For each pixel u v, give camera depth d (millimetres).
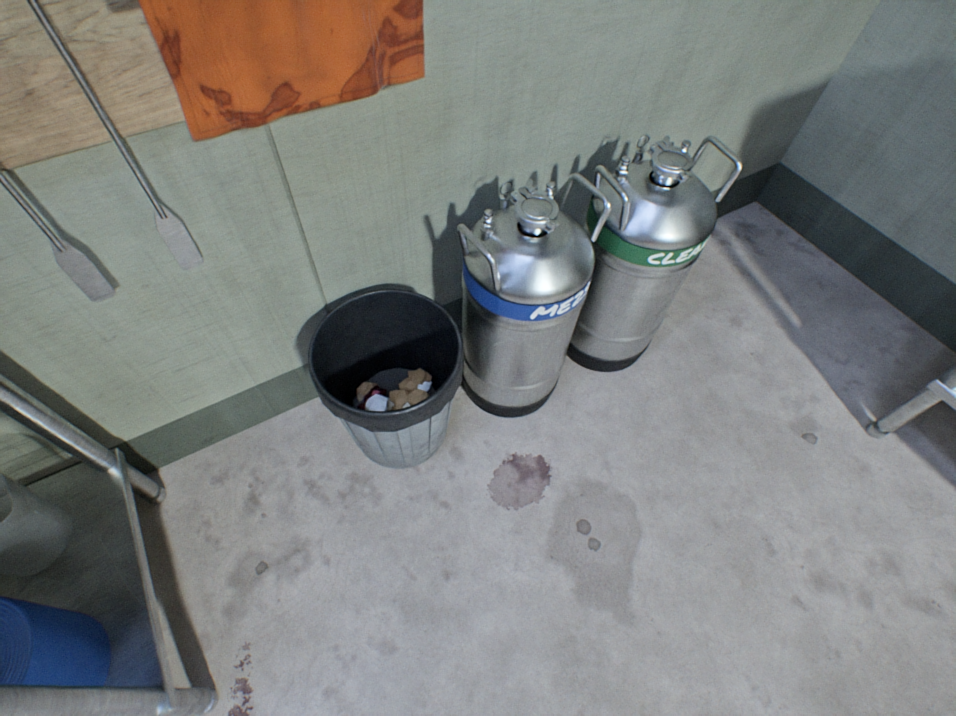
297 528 1165
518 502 1203
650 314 1188
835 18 1239
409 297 1090
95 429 1037
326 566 1121
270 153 787
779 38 1191
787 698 998
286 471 1239
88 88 572
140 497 1151
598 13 893
